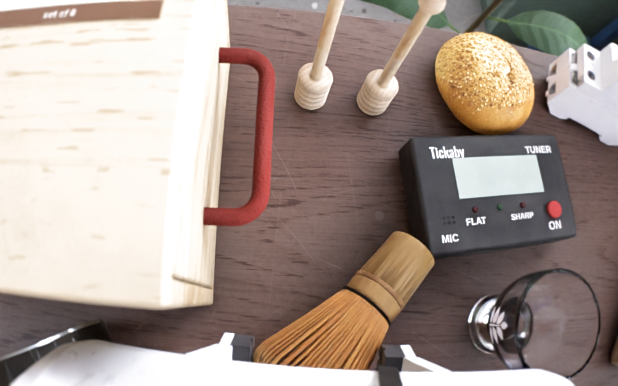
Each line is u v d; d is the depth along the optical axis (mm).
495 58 247
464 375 146
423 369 171
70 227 106
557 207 236
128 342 217
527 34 482
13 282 100
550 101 273
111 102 115
